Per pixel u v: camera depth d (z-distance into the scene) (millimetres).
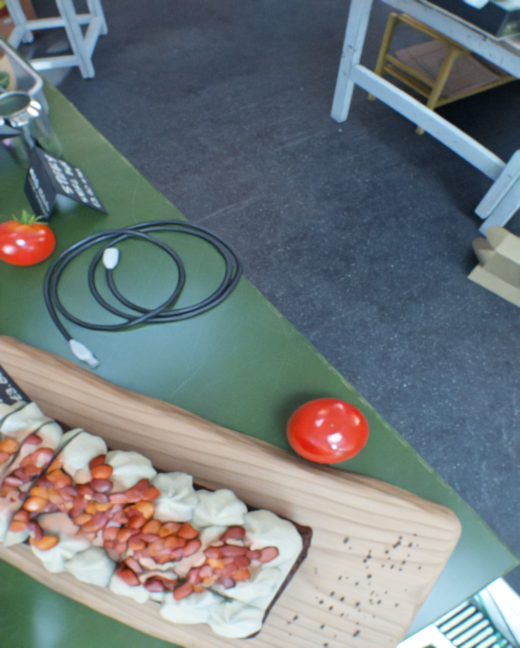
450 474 1350
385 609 396
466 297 1581
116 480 358
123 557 342
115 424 462
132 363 528
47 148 604
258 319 552
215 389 518
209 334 543
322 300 1564
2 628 408
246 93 1957
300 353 536
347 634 387
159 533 338
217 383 521
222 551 331
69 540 334
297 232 1666
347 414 442
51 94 703
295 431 443
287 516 431
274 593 338
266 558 338
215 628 326
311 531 369
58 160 588
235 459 452
